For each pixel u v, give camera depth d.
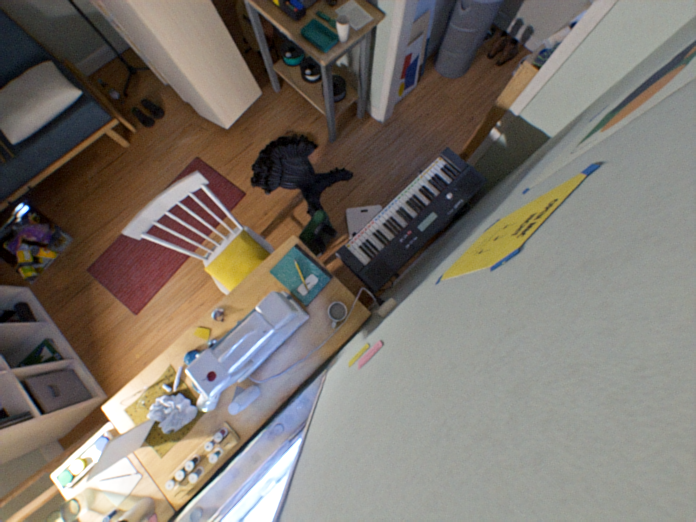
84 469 1.007
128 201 2.030
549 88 1.111
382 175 2.059
